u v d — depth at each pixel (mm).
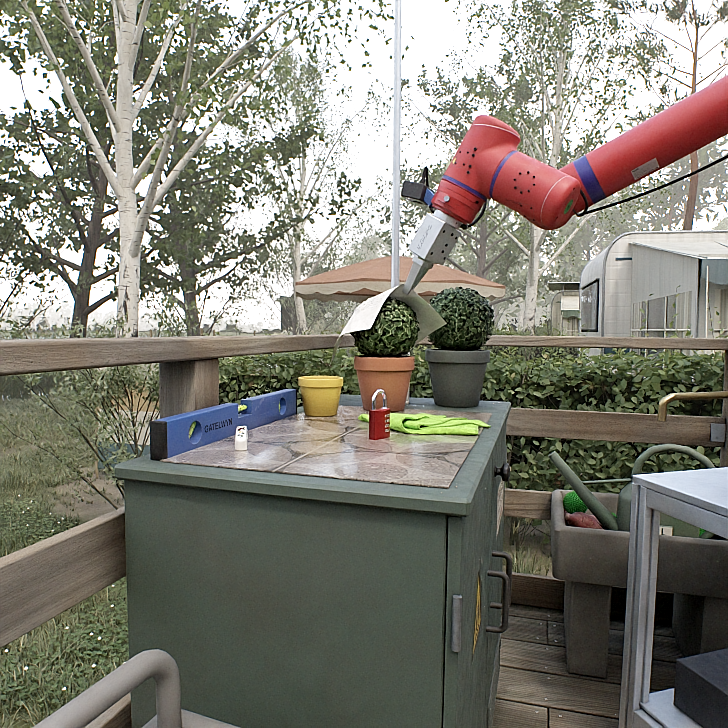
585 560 1441
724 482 1093
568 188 1008
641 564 1125
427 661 623
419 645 625
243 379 4226
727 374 1676
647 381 3289
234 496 685
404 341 1189
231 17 17521
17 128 13418
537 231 14693
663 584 1388
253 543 680
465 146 1094
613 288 6508
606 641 1462
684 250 5459
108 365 692
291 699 675
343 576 648
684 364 3226
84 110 10407
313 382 1107
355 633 647
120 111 7298
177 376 897
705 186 43676
